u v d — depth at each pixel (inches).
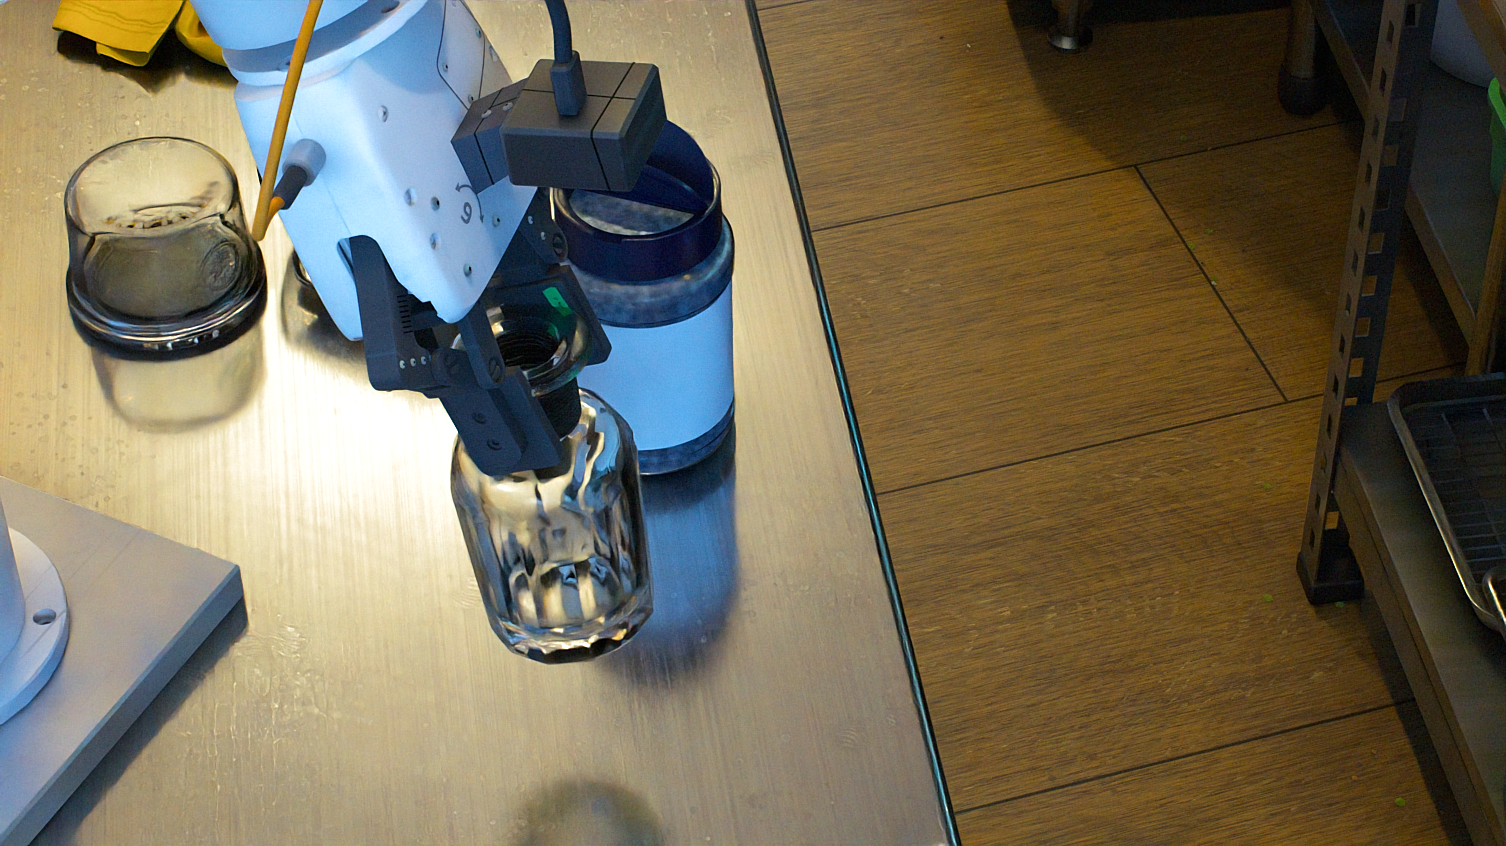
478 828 47.10
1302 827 87.71
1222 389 100.80
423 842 46.91
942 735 90.26
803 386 54.15
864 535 51.51
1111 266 105.25
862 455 53.00
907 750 48.15
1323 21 105.65
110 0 61.76
